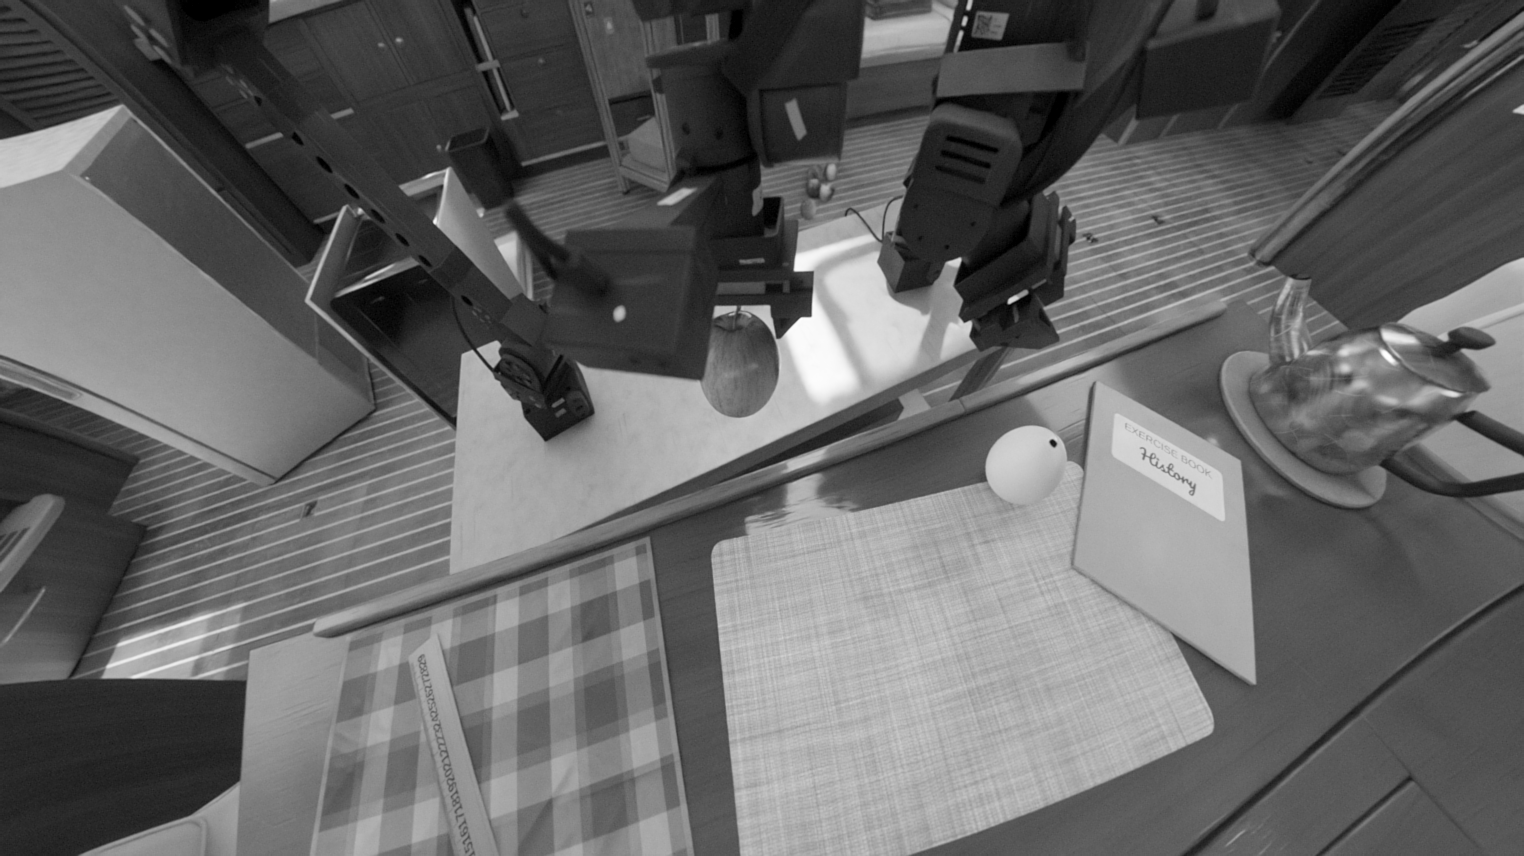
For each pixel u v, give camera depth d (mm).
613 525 344
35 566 882
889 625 302
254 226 1606
